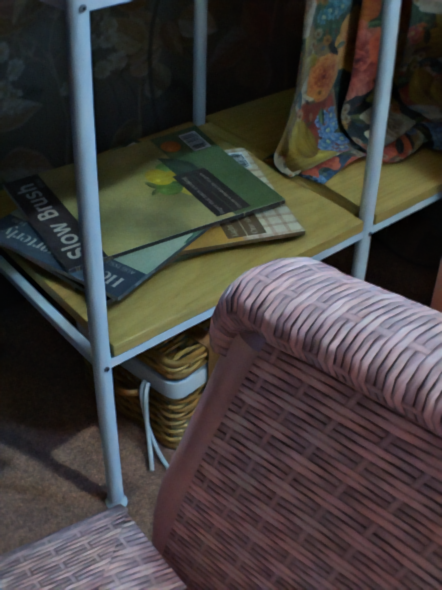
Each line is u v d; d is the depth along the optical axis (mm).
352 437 337
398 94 1237
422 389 291
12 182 1034
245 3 1284
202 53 1162
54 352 1215
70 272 893
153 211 982
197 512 447
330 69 1111
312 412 357
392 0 846
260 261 959
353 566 343
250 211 990
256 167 1095
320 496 357
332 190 1089
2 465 1042
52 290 914
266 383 383
